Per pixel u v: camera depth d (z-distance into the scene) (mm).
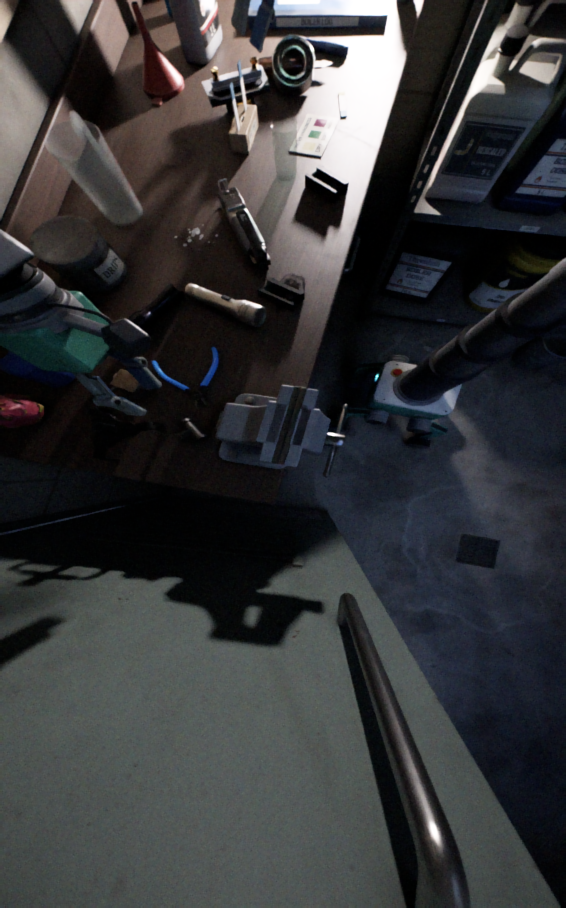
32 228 475
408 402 932
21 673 241
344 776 182
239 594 416
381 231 1189
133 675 249
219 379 460
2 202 441
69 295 189
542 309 429
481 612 1229
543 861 1122
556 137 607
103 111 527
